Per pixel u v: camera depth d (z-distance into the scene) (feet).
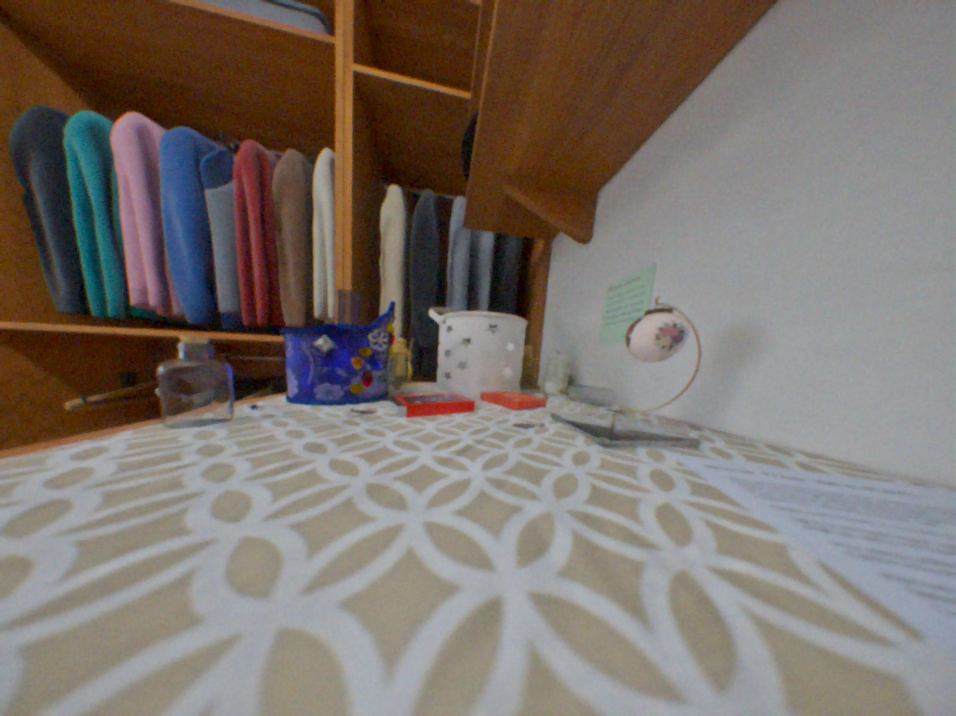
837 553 0.256
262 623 0.169
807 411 0.606
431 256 2.105
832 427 0.566
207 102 2.100
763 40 0.731
